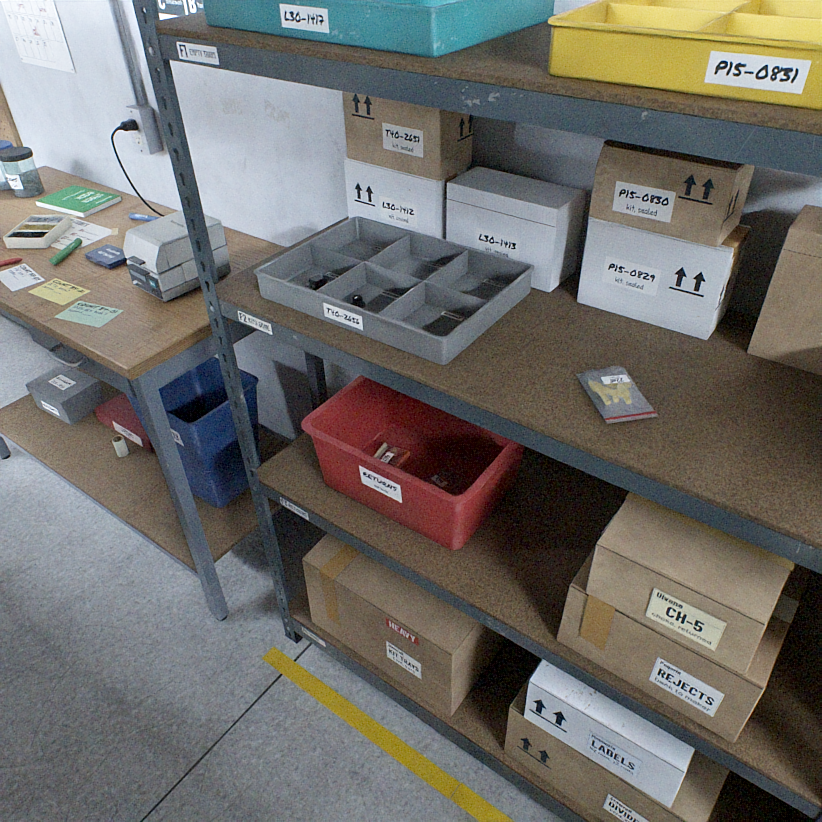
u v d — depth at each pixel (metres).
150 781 1.608
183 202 1.126
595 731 1.253
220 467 1.918
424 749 1.652
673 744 1.195
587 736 1.278
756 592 0.917
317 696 1.762
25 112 2.201
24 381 2.880
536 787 1.474
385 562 1.355
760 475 0.834
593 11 0.723
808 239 0.905
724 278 1.003
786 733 1.047
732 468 0.845
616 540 0.988
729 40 0.580
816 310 0.947
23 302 1.563
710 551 0.969
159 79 1.023
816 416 0.919
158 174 1.941
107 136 1.995
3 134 2.319
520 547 1.341
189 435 1.788
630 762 1.236
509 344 1.071
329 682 1.793
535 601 1.243
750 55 0.580
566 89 0.659
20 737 1.696
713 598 0.914
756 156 0.591
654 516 1.023
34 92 2.107
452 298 1.127
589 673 1.138
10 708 1.755
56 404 2.286
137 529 1.965
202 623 1.940
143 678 1.813
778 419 0.916
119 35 1.691
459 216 1.228
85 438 2.272
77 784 1.606
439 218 1.267
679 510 0.844
